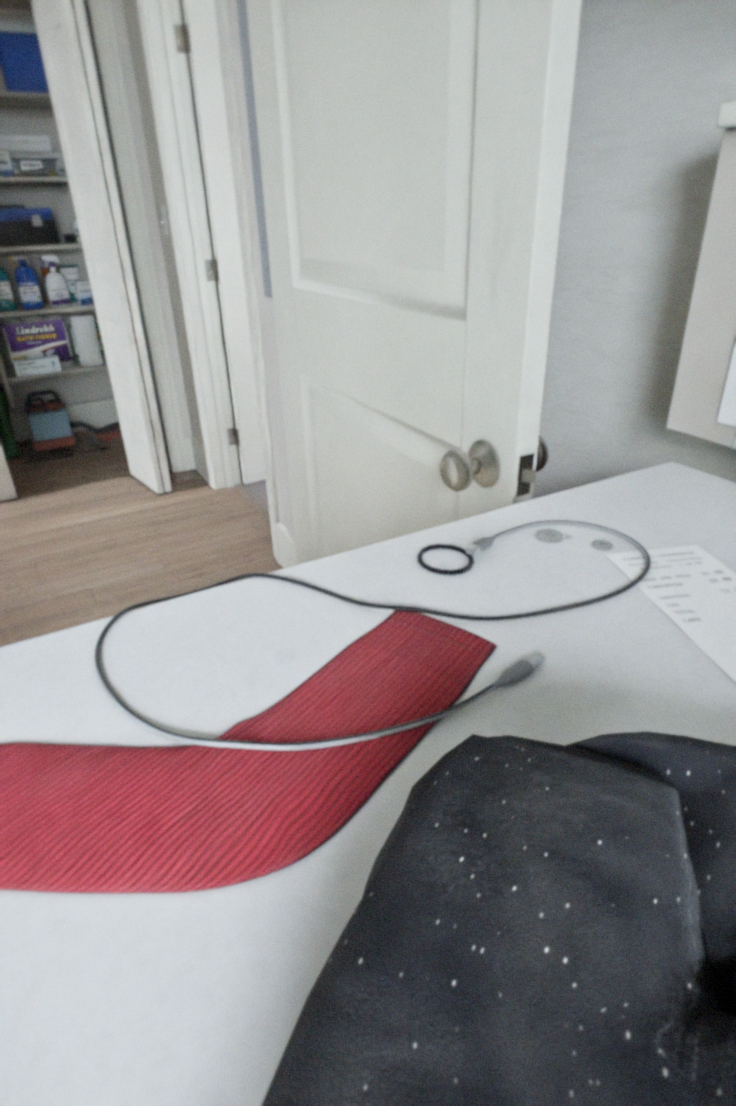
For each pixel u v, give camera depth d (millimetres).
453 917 170
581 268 899
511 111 661
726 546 515
